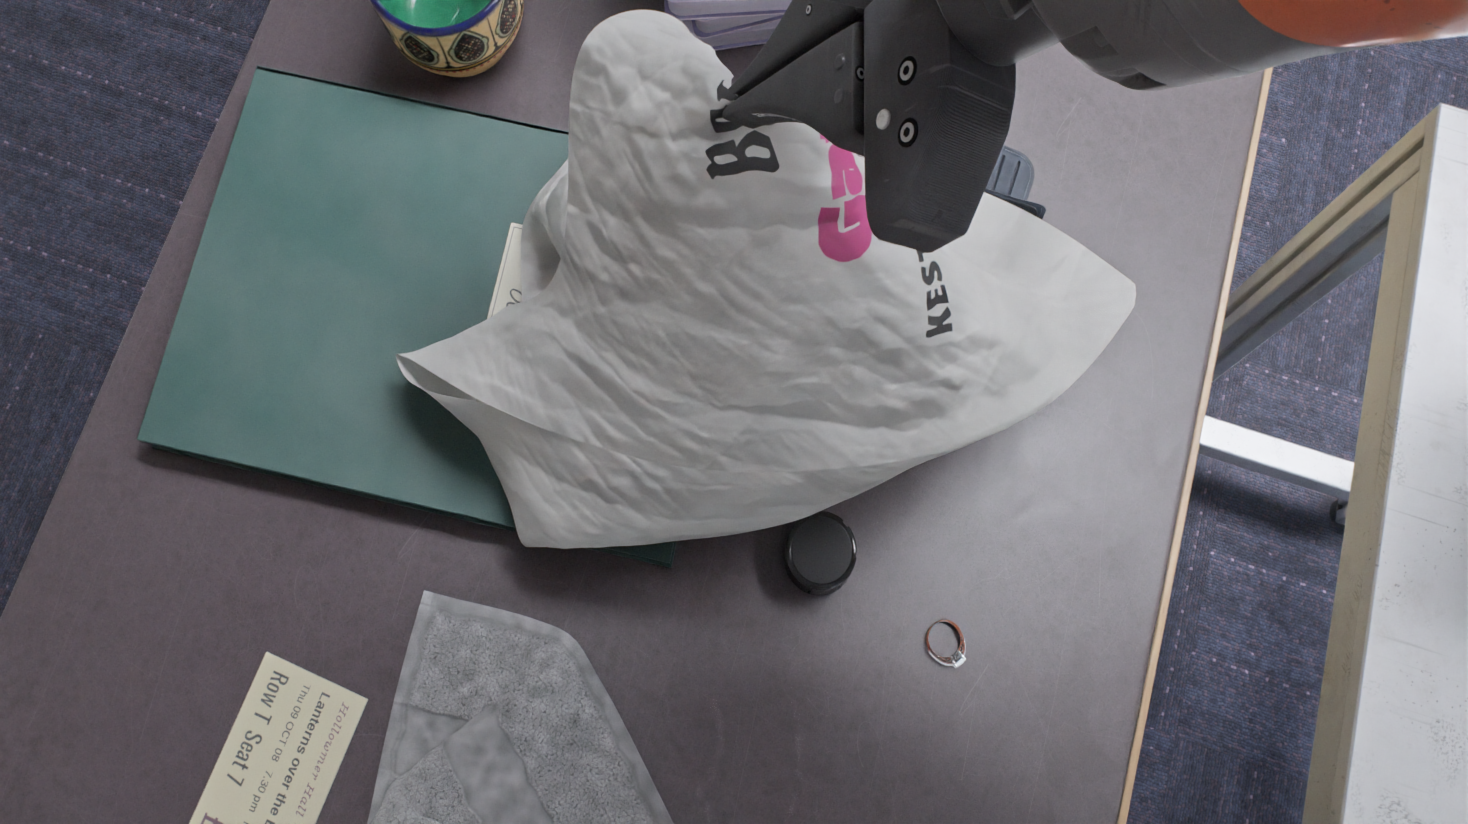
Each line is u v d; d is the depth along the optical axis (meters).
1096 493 0.637
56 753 0.600
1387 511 0.736
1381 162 0.876
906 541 0.630
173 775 0.598
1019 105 0.694
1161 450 0.643
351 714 0.605
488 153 0.663
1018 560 0.628
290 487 0.635
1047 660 0.615
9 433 1.565
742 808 0.596
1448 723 0.704
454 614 0.614
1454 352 0.762
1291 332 1.613
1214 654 1.505
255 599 0.620
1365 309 1.622
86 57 1.704
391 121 0.668
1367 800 0.693
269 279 0.644
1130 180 0.683
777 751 0.603
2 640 0.614
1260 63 0.275
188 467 0.637
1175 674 1.498
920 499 0.635
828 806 0.596
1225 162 0.686
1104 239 0.673
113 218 1.642
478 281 0.644
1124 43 0.278
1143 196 0.680
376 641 0.615
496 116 0.669
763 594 0.622
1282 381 1.595
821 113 0.374
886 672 0.613
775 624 0.618
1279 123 1.691
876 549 0.629
